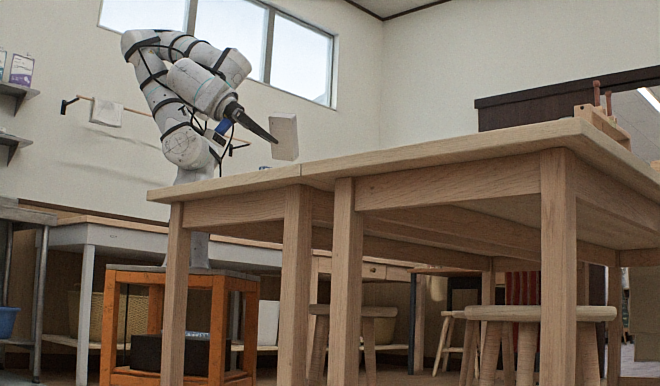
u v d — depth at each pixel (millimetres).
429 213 1538
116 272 1833
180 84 1713
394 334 5390
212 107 1679
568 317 982
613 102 7941
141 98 4027
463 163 1161
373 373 1856
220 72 1793
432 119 5471
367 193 1301
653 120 8540
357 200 1316
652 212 1441
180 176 1994
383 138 5798
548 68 4804
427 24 5657
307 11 5256
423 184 1213
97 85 3794
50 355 3411
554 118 4662
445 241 1848
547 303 1001
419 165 1206
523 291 2921
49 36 3565
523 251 2215
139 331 3293
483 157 1124
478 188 1133
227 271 1791
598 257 2378
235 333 4319
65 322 3511
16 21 3409
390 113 5788
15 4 3406
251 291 2053
